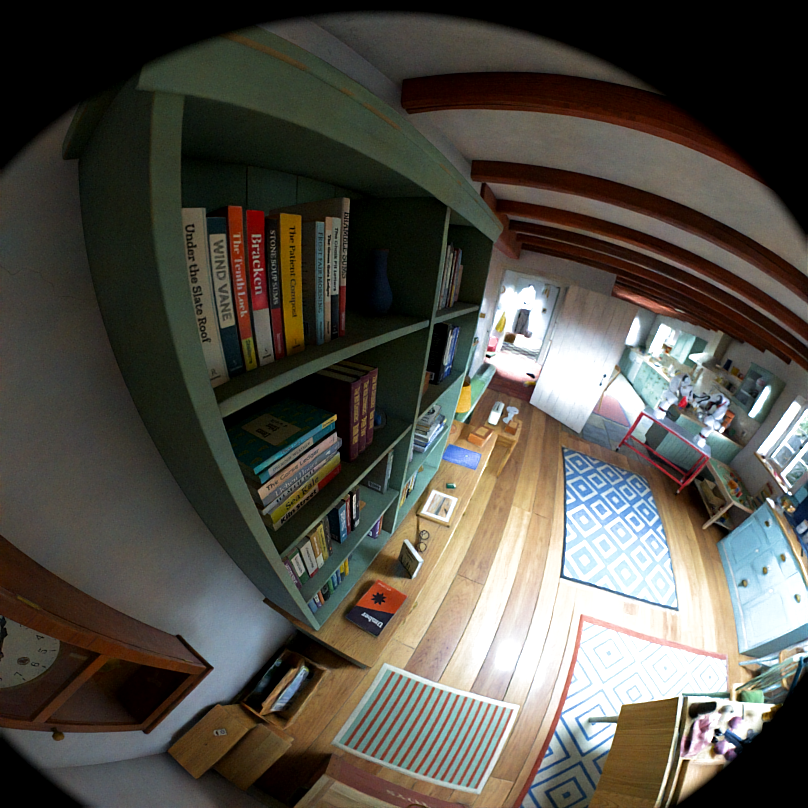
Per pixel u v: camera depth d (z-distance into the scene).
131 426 0.326
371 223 0.456
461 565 1.846
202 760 0.507
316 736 0.905
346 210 0.258
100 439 0.286
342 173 0.319
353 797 0.459
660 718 0.457
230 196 0.259
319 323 0.330
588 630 1.364
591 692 1.005
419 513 1.226
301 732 0.914
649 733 0.439
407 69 0.200
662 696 0.819
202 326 0.200
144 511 0.390
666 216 0.469
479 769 0.735
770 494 1.339
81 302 0.192
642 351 5.956
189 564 0.525
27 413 0.181
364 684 1.179
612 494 2.456
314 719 0.986
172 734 0.555
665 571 1.648
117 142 0.058
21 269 0.108
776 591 0.753
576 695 1.013
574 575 1.734
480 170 0.724
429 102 0.284
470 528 2.115
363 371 0.514
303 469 0.450
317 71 0.066
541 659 1.255
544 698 1.042
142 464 0.364
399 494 0.945
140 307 0.155
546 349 5.398
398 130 0.167
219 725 0.662
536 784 0.593
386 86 0.260
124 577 0.372
